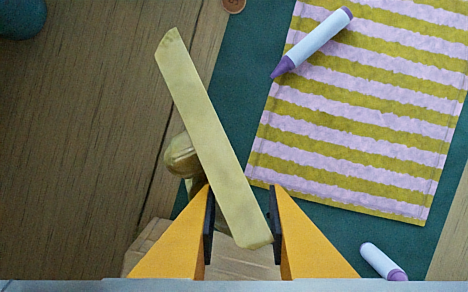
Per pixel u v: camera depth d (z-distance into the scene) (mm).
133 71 383
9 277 402
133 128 388
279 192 148
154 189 393
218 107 386
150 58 382
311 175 389
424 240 397
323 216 395
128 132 389
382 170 388
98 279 401
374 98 382
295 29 377
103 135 389
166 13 379
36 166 392
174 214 395
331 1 374
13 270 401
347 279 97
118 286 75
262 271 316
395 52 378
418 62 379
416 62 379
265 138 386
